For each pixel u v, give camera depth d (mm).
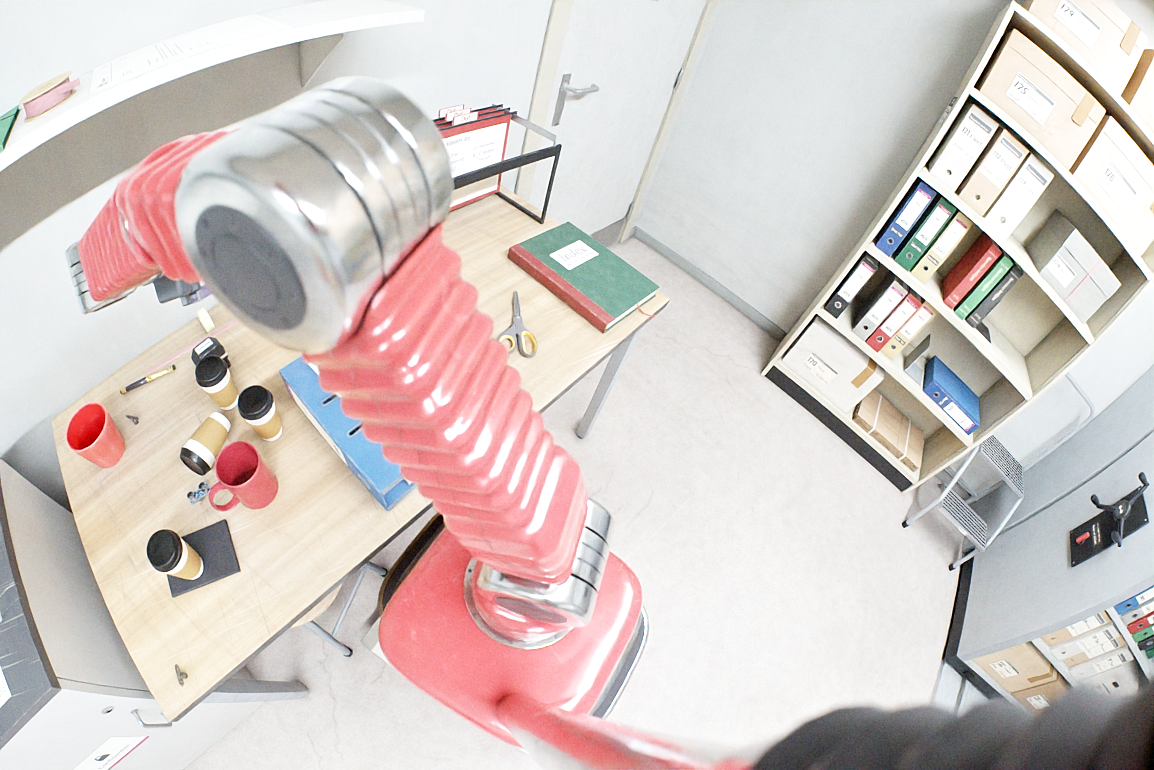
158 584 498
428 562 600
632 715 1179
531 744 243
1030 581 1201
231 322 828
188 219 141
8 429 456
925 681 1352
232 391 697
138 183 161
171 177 155
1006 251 1150
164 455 624
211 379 634
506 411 277
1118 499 910
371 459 669
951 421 1625
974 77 923
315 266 144
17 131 215
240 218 132
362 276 162
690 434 1896
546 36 1095
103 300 283
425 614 550
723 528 1657
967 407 1604
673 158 2255
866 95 1464
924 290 1462
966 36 1023
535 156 1026
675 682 1267
